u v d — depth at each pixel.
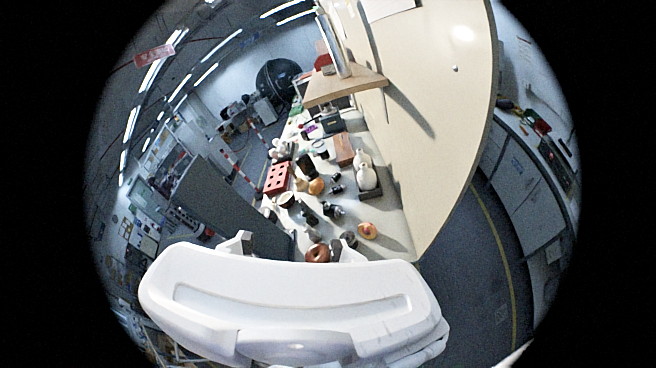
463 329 0.548
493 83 0.054
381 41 0.212
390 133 0.467
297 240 0.663
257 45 3.374
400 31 0.134
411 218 0.471
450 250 1.013
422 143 0.250
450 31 0.060
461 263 0.903
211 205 0.322
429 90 0.157
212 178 0.342
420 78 0.164
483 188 1.160
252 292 0.067
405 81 0.215
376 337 0.051
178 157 2.106
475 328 0.490
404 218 0.566
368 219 0.618
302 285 0.082
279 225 0.746
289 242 0.653
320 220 0.689
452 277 0.874
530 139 0.428
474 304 0.635
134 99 0.611
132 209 2.164
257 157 3.079
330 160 0.915
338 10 0.327
